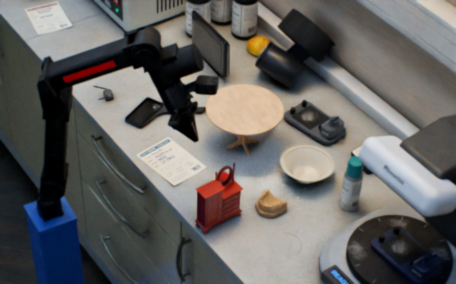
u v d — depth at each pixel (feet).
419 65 7.682
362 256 6.714
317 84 8.563
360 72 8.395
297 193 7.526
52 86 6.665
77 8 9.327
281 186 7.578
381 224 6.952
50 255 7.740
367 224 6.948
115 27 9.105
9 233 10.647
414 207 5.916
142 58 6.457
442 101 7.611
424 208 5.846
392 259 6.640
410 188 5.915
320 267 6.811
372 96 8.259
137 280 9.025
